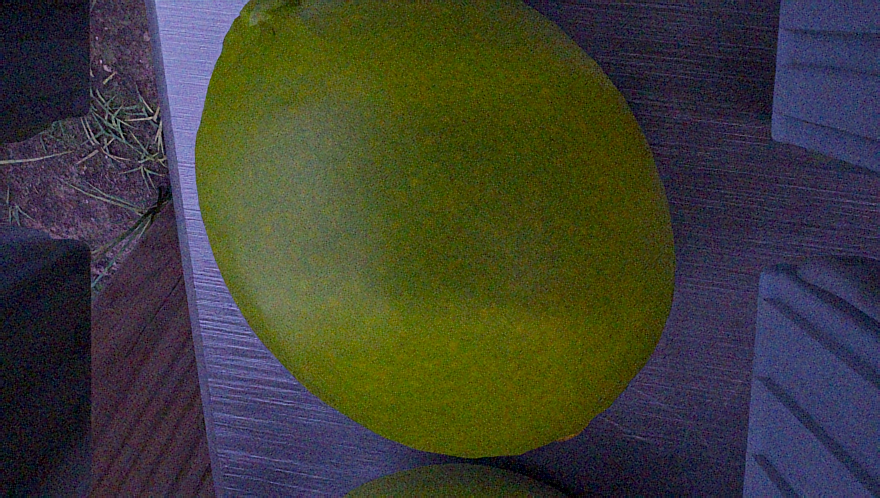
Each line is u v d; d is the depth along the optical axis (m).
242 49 0.168
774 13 0.190
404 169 0.154
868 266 0.090
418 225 0.153
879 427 0.073
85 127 1.398
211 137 0.167
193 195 0.235
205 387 0.263
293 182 0.157
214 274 0.244
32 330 0.084
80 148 1.415
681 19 0.194
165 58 0.220
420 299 0.155
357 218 0.154
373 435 0.256
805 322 0.088
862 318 0.081
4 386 0.081
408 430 0.168
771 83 0.196
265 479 0.271
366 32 0.160
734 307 0.219
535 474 0.251
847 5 0.080
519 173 0.156
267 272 0.162
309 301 0.159
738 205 0.208
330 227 0.155
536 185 0.156
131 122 1.380
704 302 0.220
